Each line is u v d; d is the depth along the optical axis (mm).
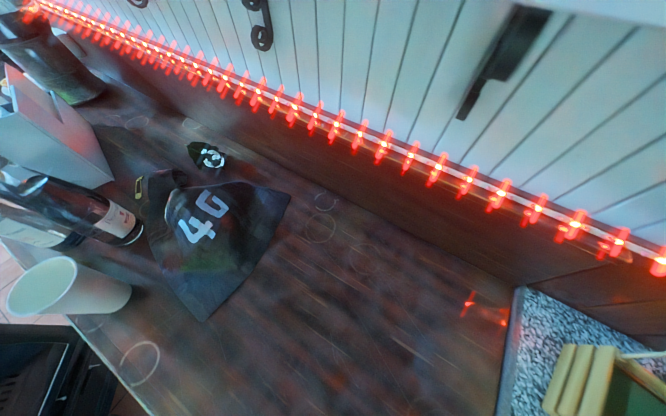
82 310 377
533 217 320
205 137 714
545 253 365
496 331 433
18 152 458
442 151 351
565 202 306
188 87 605
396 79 309
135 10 510
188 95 640
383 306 453
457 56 251
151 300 451
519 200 326
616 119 219
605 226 294
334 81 363
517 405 370
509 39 122
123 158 658
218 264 480
